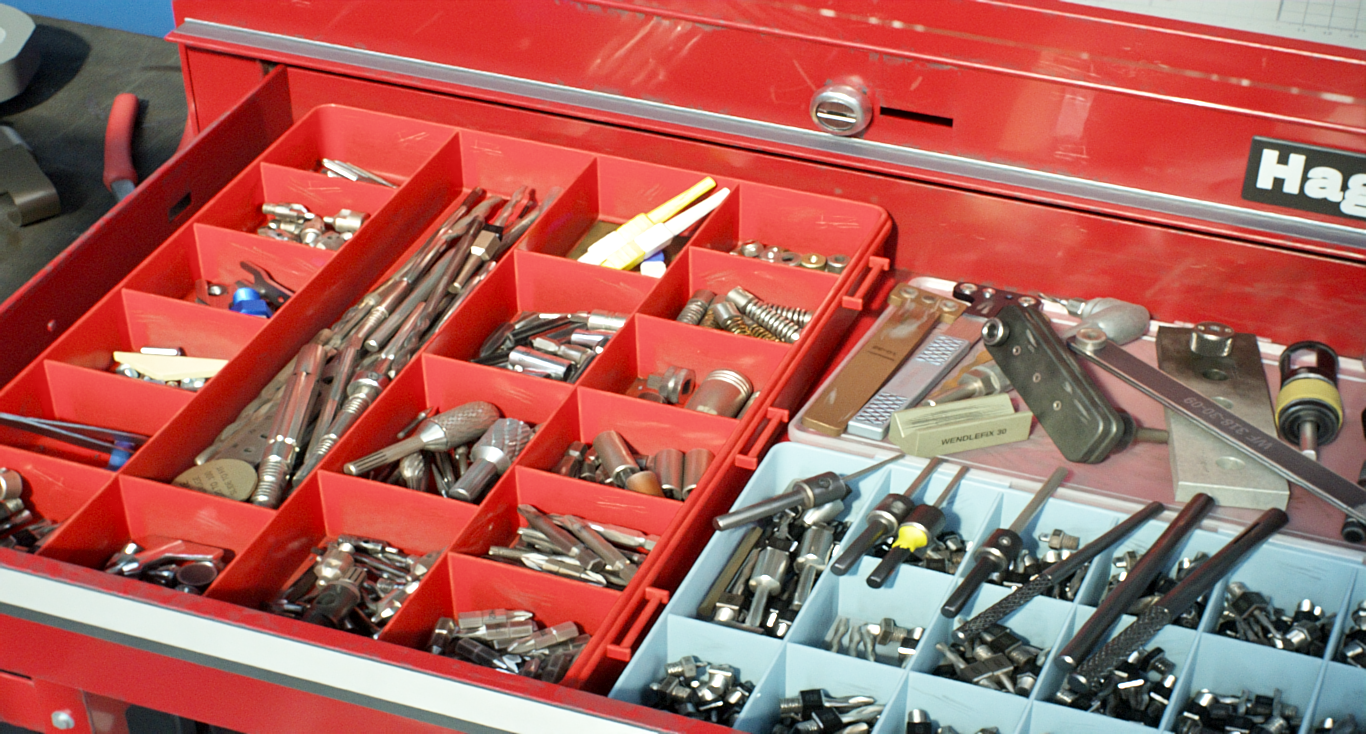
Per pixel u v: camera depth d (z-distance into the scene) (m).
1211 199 1.043
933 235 1.099
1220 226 1.033
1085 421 0.953
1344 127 0.998
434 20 1.122
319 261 1.069
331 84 1.161
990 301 1.078
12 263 1.322
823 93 1.064
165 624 0.844
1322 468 0.943
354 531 0.957
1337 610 0.917
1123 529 0.909
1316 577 0.910
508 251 1.126
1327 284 1.045
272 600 0.933
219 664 0.841
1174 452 0.961
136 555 0.924
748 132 1.091
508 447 0.974
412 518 0.940
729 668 0.874
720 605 0.904
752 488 0.938
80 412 1.011
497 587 0.906
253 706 0.876
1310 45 0.987
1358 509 0.920
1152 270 1.071
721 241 1.106
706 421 0.973
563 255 1.120
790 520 0.945
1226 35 0.994
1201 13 1.043
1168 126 1.027
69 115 1.447
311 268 1.073
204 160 1.116
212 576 0.922
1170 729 0.856
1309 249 1.022
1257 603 0.900
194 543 0.942
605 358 1.006
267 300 1.085
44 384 1.003
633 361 1.038
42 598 0.857
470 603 0.917
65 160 1.407
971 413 0.976
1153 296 1.080
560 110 1.109
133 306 1.043
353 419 0.992
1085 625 0.866
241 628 0.838
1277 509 0.913
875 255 1.088
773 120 1.094
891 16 1.038
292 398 0.997
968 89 1.048
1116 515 0.924
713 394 1.010
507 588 0.904
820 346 1.042
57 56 1.504
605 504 0.940
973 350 1.068
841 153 1.078
